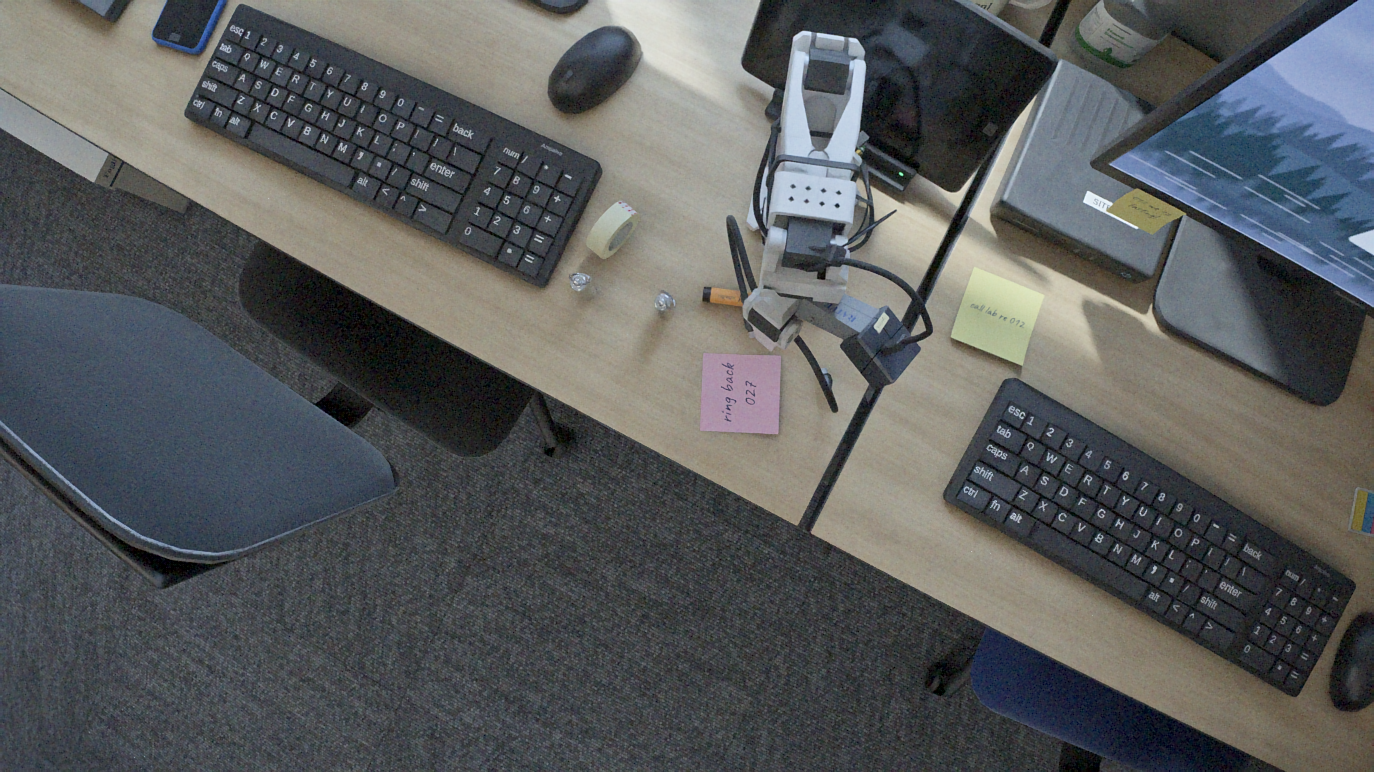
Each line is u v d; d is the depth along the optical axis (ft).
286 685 4.633
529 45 2.439
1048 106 2.301
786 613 4.682
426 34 2.441
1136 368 2.366
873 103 2.231
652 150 2.413
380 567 4.694
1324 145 1.447
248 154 2.410
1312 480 2.340
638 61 2.414
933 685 4.501
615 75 2.357
